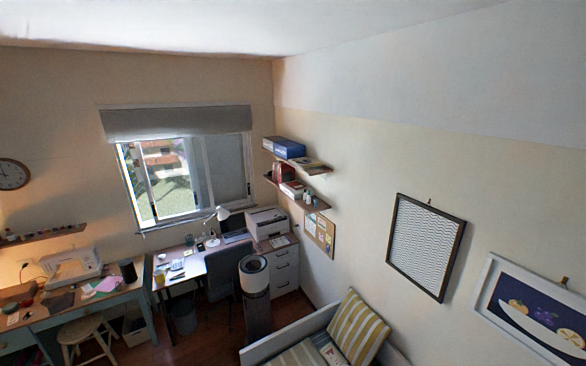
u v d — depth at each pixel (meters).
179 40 1.387
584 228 0.728
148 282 2.433
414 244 1.277
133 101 1.959
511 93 0.813
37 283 1.952
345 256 1.894
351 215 1.731
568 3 0.669
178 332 2.358
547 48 0.720
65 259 1.958
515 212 0.872
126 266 1.944
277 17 0.944
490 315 1.002
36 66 1.637
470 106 0.928
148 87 1.978
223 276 2.119
